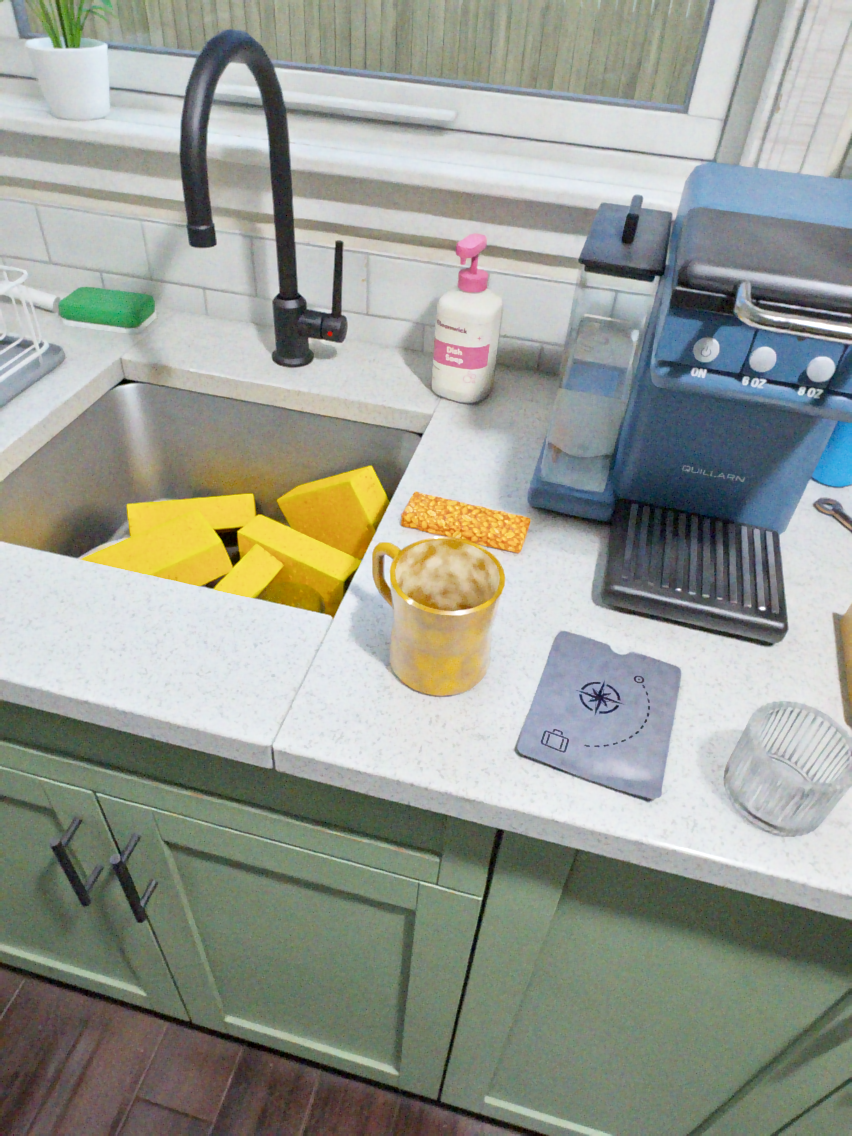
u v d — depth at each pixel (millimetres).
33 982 1240
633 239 631
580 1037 817
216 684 578
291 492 966
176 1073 1157
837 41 711
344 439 953
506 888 636
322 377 946
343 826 653
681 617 639
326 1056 1060
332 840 658
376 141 923
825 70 726
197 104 641
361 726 556
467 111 898
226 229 979
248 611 637
